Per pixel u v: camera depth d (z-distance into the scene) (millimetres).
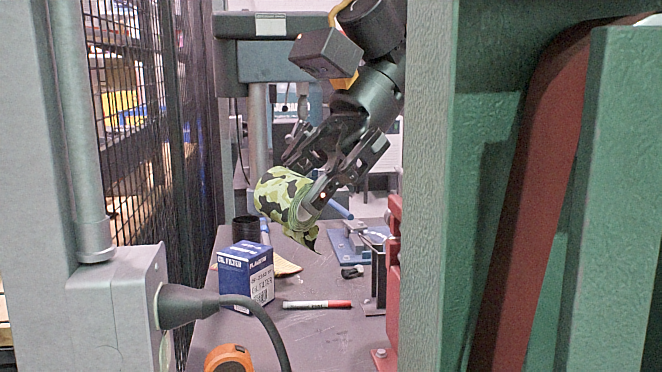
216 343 884
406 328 285
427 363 249
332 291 1082
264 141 1827
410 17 254
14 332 320
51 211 305
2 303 997
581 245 221
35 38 283
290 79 1745
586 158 214
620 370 239
